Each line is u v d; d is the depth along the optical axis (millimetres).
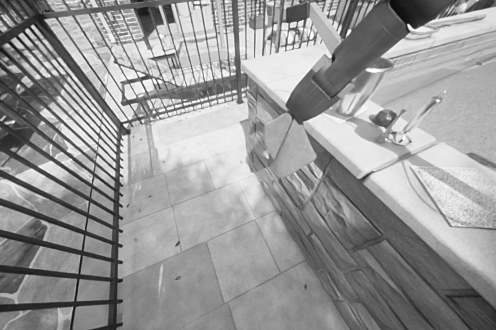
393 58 1025
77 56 3765
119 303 971
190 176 1593
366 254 598
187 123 2101
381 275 559
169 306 1005
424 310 466
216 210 1371
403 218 398
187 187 1518
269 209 1360
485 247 325
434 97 411
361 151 489
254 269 1106
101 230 1306
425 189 405
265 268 1107
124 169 1676
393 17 221
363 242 593
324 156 624
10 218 1398
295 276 1075
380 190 427
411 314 505
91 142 1951
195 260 1152
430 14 204
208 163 1684
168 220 1334
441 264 385
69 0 3427
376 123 563
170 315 979
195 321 960
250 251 1174
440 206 376
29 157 1836
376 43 246
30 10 1139
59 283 1101
